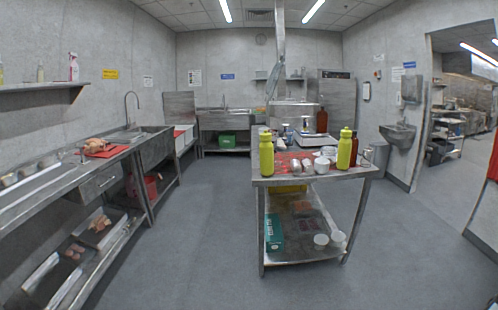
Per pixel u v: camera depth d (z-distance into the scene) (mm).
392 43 2150
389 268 904
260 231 968
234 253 1311
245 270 1130
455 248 742
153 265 1067
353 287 845
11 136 537
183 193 2253
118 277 843
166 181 2170
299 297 856
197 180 2639
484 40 1730
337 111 3220
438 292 468
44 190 528
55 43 916
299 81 3904
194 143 3163
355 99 3188
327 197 2102
